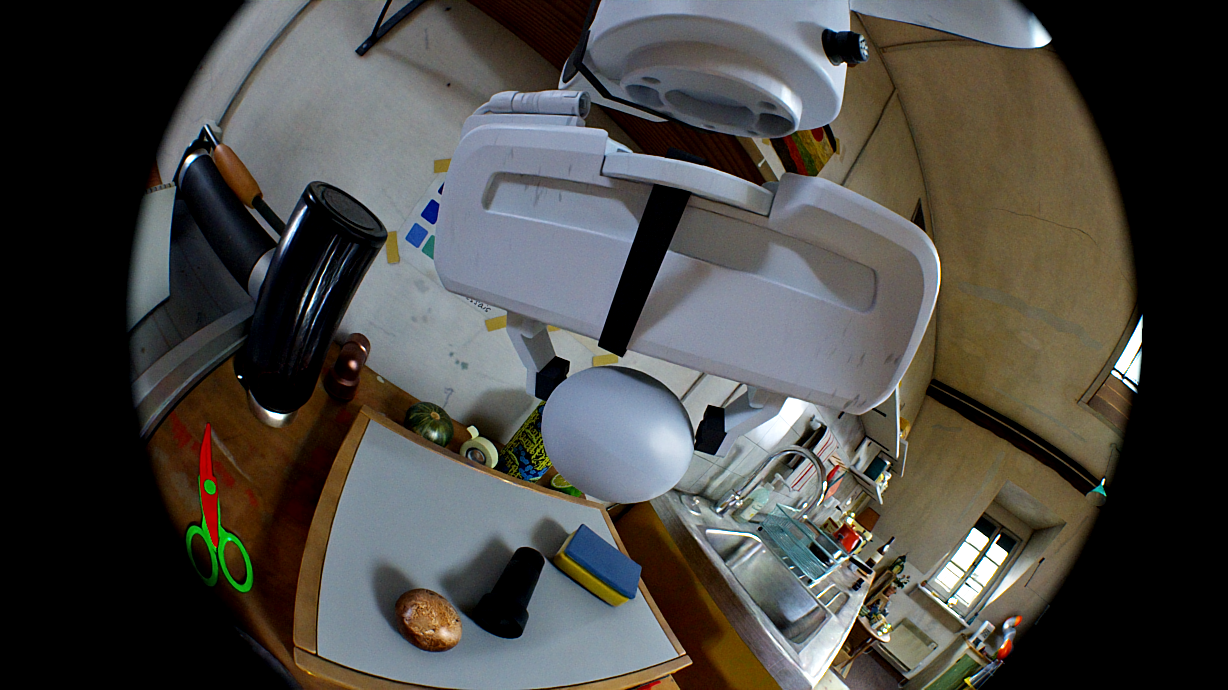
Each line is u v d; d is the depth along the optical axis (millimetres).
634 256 88
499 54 304
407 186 325
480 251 108
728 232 89
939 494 1612
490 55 300
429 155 324
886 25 435
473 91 314
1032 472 704
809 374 95
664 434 112
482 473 315
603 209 95
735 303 94
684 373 609
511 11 244
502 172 98
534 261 104
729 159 316
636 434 106
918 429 1973
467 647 110
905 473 2034
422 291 380
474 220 104
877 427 1051
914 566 1592
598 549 284
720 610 377
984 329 1037
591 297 104
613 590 243
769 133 96
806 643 287
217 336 98
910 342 78
